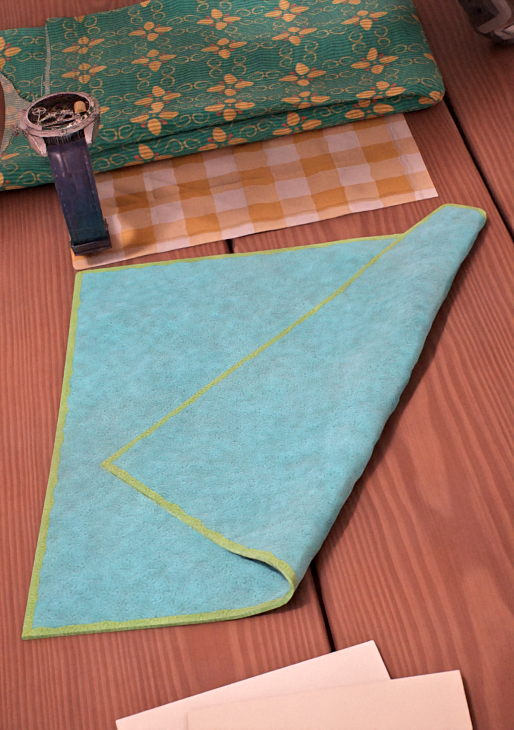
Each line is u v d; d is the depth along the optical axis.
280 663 0.637
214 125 0.921
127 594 0.673
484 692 0.614
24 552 0.704
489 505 0.687
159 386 0.773
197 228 0.870
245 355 0.781
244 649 0.645
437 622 0.642
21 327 0.827
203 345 0.792
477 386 0.745
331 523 0.680
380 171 0.888
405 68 0.936
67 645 0.660
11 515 0.722
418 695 0.610
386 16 0.972
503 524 0.677
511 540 0.670
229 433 0.737
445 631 0.638
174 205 0.889
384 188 0.875
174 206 0.889
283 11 1.017
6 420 0.773
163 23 1.021
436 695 0.609
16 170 0.916
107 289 0.838
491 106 0.923
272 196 0.885
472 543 0.672
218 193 0.893
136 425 0.753
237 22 1.010
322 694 0.617
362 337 0.772
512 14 0.998
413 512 0.690
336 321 0.789
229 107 0.910
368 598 0.657
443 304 0.794
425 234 0.827
